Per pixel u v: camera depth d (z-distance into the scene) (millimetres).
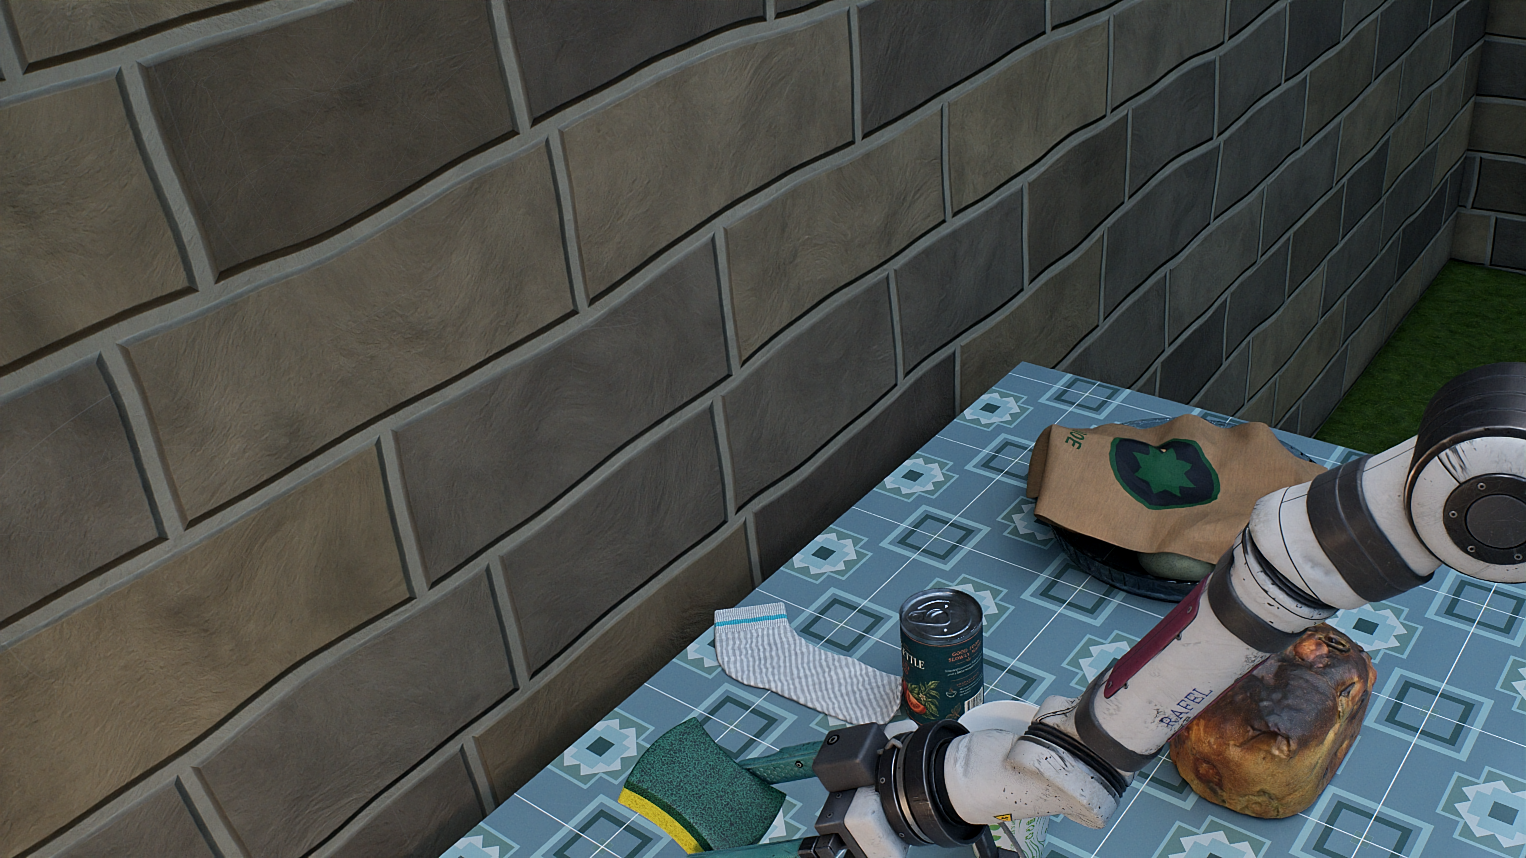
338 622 1016
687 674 1242
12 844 853
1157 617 1244
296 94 876
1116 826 1046
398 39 925
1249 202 2301
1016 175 1644
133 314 829
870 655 1240
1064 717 717
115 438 840
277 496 946
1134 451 1314
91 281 802
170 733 926
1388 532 555
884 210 1442
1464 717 1101
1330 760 1040
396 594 1054
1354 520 560
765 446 1385
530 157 1045
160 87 804
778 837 1070
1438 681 1139
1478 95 3411
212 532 912
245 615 950
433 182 980
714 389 1297
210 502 905
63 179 773
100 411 828
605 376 1175
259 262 887
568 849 1080
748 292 1298
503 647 1163
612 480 1217
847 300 1432
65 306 794
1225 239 2255
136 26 783
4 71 732
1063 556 1333
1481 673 1141
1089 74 1725
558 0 1025
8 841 850
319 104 891
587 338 1145
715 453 1324
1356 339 3083
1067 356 1889
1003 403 1582
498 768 1198
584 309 1134
